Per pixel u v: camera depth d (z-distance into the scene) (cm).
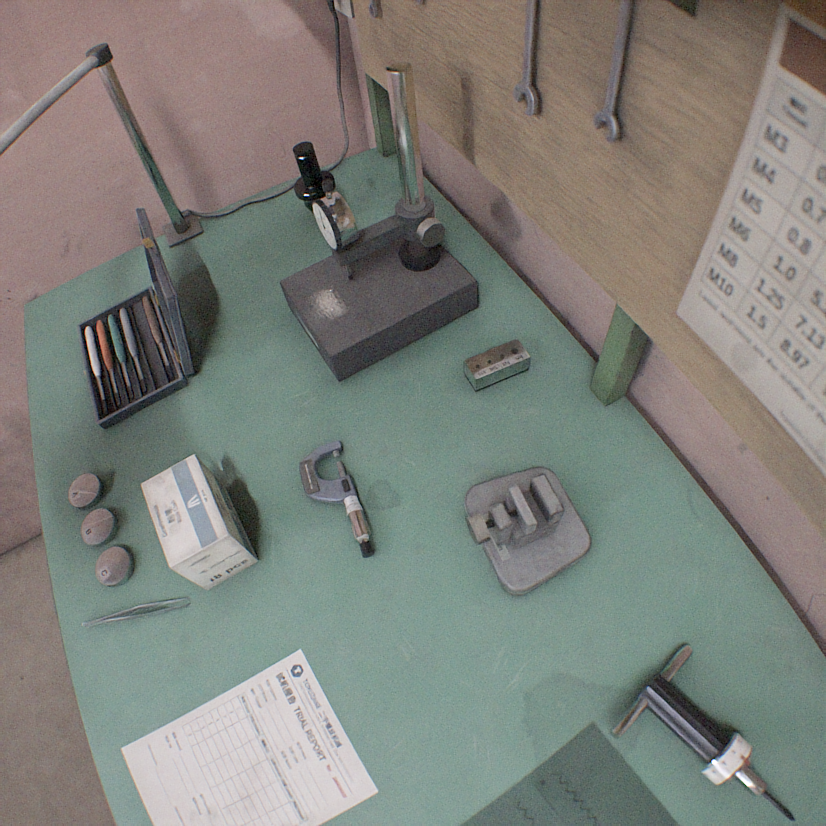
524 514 47.0
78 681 49.3
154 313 73.2
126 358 70.5
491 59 46.2
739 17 22.8
